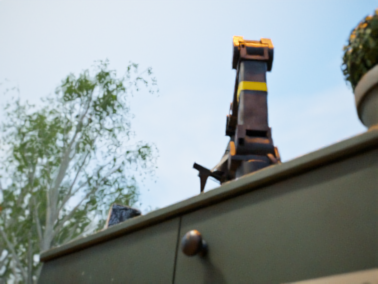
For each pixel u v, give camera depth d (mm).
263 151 652
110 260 681
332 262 401
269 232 474
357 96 561
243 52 820
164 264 578
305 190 468
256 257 470
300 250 433
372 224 391
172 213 613
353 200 419
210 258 520
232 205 541
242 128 680
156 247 611
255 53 827
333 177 450
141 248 636
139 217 666
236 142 666
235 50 832
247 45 836
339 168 450
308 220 445
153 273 585
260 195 514
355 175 432
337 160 460
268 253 460
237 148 654
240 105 731
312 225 438
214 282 495
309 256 422
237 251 494
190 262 543
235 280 474
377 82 523
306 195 464
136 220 668
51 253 828
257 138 669
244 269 473
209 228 550
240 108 726
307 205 456
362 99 550
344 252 397
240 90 760
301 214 455
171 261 571
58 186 13177
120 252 672
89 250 746
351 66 598
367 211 402
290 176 497
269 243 466
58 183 13269
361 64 576
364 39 574
